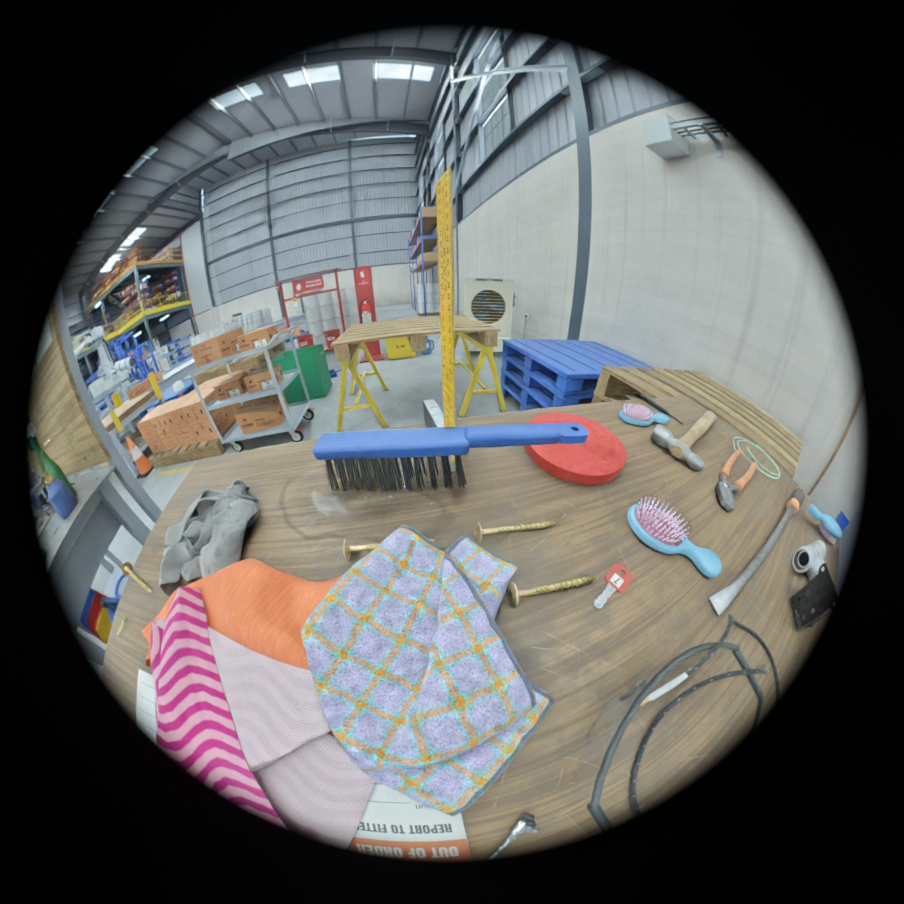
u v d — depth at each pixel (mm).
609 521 214
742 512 180
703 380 1065
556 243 2435
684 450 268
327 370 2689
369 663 111
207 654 85
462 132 3691
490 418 388
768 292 488
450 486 258
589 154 1222
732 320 846
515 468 288
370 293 3210
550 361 1542
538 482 267
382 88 2924
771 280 427
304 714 77
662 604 133
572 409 412
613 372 984
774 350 588
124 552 701
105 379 2166
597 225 1708
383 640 122
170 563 140
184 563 155
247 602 121
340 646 112
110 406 1989
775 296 448
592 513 225
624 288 1744
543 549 198
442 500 251
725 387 999
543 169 1956
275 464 302
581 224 1903
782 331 487
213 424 1458
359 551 192
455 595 148
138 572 124
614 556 181
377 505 246
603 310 2110
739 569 126
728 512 188
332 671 99
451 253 156
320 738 68
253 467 296
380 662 113
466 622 132
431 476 253
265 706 74
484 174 3697
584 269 2161
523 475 278
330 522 226
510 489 261
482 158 3356
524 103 1446
